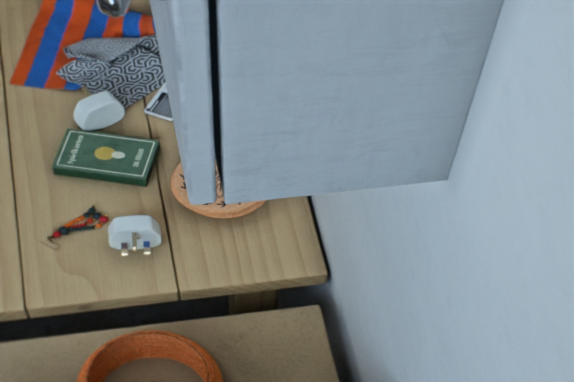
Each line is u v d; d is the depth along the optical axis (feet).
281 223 4.409
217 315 6.851
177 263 4.302
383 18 1.943
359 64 2.053
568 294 1.876
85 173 4.470
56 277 4.259
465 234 2.421
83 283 4.247
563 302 1.905
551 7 1.746
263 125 2.188
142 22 4.856
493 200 2.191
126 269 4.283
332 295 4.381
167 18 2.052
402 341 3.240
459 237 2.472
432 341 2.879
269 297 4.713
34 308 4.190
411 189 2.833
